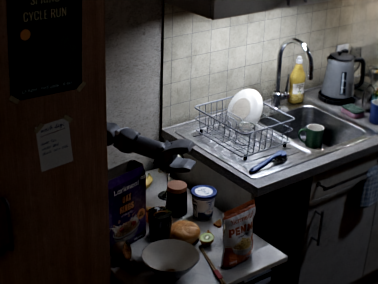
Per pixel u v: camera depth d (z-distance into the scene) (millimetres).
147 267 2367
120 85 2765
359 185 2997
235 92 3147
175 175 2972
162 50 2822
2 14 1692
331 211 2940
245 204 2347
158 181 2911
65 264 2115
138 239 2517
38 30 1769
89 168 2035
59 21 1796
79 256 2137
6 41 1726
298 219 2895
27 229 1981
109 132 2444
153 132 2959
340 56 3228
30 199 1950
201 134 2941
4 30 1712
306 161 2739
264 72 3211
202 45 2928
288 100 3269
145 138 2443
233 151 2762
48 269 2082
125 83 2776
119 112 2812
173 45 2836
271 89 3282
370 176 2900
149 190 2842
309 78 2971
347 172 2904
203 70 2983
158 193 2822
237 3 2552
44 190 1967
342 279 3212
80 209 2072
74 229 2086
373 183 2934
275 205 2995
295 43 2992
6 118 1809
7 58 1746
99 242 2165
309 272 3017
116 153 2881
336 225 3005
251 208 2351
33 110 1850
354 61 3271
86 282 2195
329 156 2787
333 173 2845
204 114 2936
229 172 2657
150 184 2858
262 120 3110
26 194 1935
